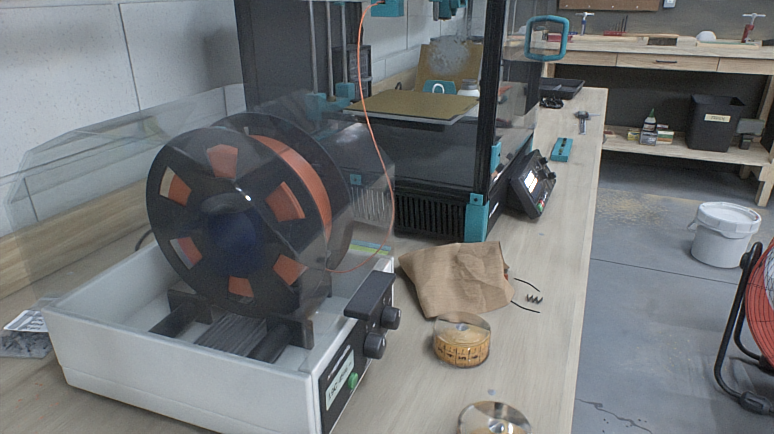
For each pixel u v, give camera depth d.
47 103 0.674
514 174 0.866
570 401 0.486
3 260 0.636
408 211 0.769
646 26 3.491
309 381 0.381
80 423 0.462
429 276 0.624
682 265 2.459
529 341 0.567
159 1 0.818
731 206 2.510
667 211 3.036
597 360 1.842
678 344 1.923
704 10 3.334
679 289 2.267
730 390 1.655
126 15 0.762
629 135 3.438
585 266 0.716
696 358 1.852
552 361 0.537
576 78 3.786
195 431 0.453
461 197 0.720
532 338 0.572
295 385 0.384
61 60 0.683
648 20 3.473
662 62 2.981
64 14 0.676
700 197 3.233
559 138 1.250
